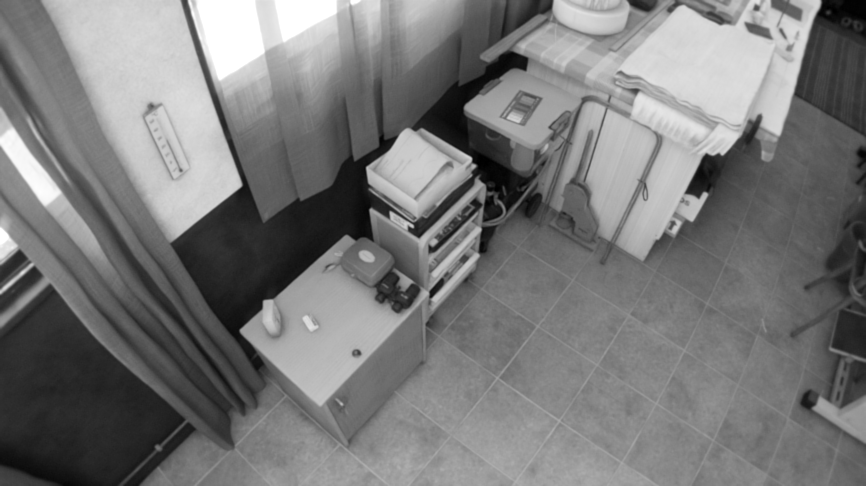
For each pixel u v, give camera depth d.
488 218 2.196
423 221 1.641
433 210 1.631
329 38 1.333
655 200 2.109
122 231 0.997
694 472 1.770
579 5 1.999
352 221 2.059
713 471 1.765
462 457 1.843
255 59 1.164
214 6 0.987
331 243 2.016
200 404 1.586
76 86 0.781
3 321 0.947
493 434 1.898
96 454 1.422
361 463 1.824
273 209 1.528
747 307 2.229
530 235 2.484
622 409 1.950
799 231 2.523
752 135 1.721
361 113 1.579
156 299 1.229
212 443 1.839
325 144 1.506
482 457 1.844
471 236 1.970
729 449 1.816
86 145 0.871
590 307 2.241
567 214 2.435
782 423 1.864
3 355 0.982
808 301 2.240
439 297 2.000
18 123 0.683
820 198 2.689
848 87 3.522
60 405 1.207
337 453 1.844
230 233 1.513
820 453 1.762
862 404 1.658
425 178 1.619
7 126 0.697
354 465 1.817
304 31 1.199
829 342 2.091
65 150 0.790
